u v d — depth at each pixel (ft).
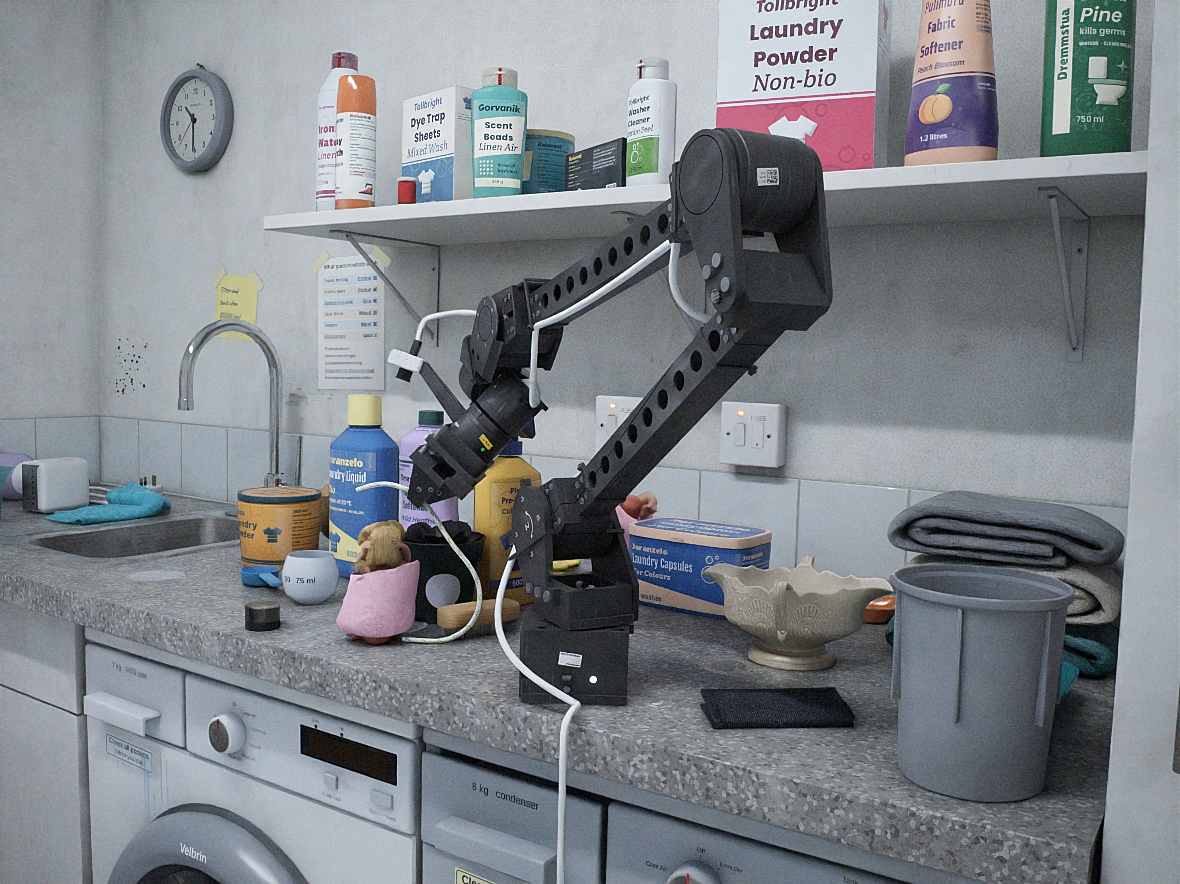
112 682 4.395
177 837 3.976
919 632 2.481
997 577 2.725
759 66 4.033
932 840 2.365
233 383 6.762
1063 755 2.728
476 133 4.547
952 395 4.285
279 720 3.810
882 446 4.457
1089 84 3.233
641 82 4.108
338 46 6.105
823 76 3.931
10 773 4.887
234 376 6.753
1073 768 2.638
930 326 4.321
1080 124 3.249
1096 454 3.995
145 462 7.294
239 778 3.977
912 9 4.291
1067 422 4.047
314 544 4.925
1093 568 3.552
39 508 6.154
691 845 2.887
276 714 3.817
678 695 3.172
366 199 4.995
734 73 4.077
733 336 2.397
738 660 3.560
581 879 3.090
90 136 7.384
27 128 6.995
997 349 4.179
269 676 3.597
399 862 3.529
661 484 5.029
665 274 4.990
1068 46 3.253
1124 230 3.901
